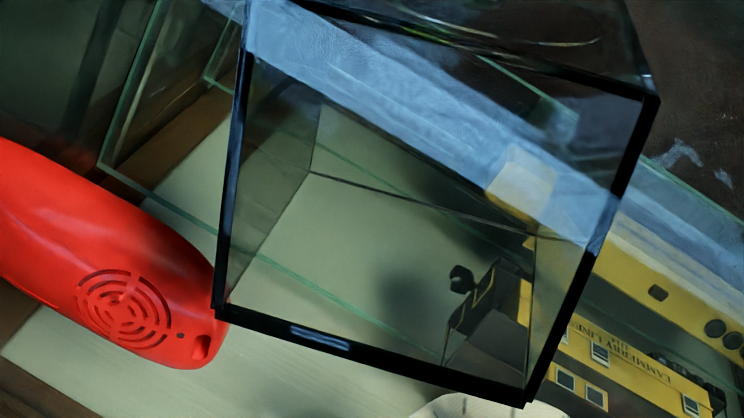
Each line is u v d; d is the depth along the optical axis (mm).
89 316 262
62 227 247
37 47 497
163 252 251
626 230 637
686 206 865
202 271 258
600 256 628
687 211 868
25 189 246
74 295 257
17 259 256
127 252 249
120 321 259
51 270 253
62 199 248
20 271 259
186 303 256
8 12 431
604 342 484
